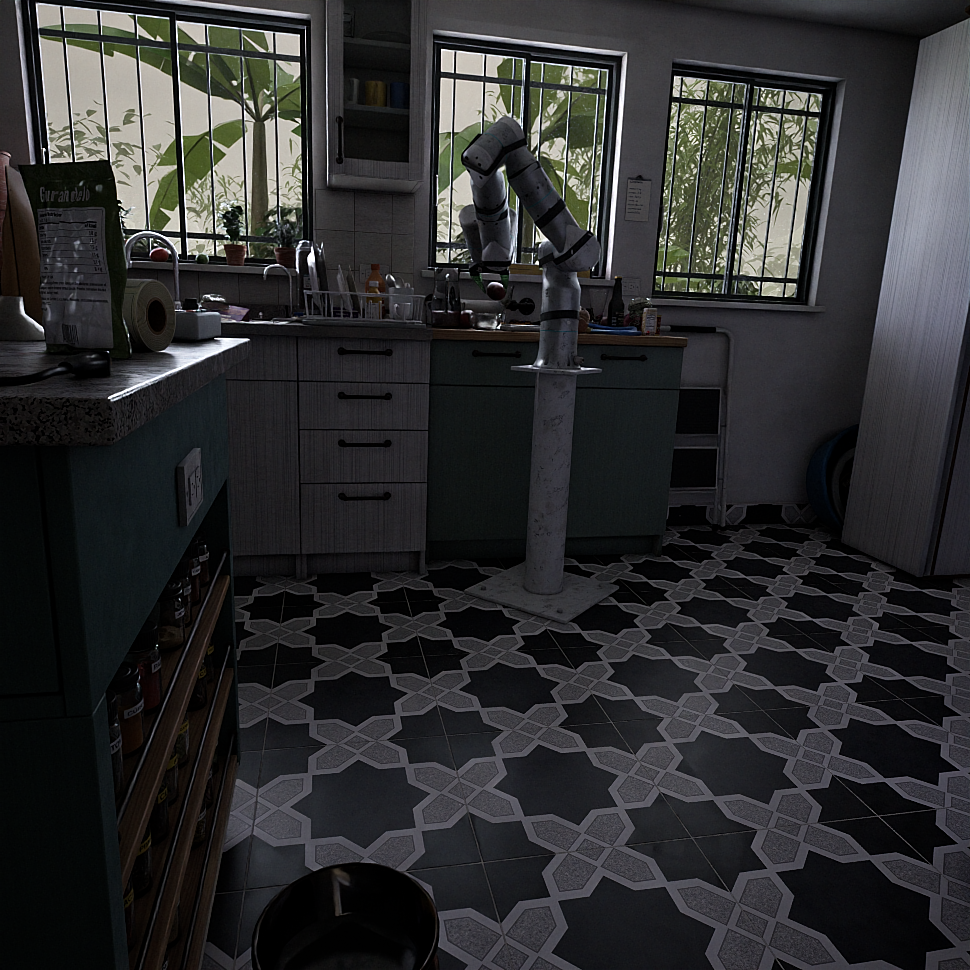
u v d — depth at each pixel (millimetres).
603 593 2589
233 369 2418
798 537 3421
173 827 931
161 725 834
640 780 1567
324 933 826
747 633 2335
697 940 1167
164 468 776
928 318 2836
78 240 713
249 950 1117
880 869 1336
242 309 2578
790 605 2583
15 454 479
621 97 3050
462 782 1537
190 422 929
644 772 1595
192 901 1043
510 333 2672
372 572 2745
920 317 2874
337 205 2896
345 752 1625
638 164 3100
